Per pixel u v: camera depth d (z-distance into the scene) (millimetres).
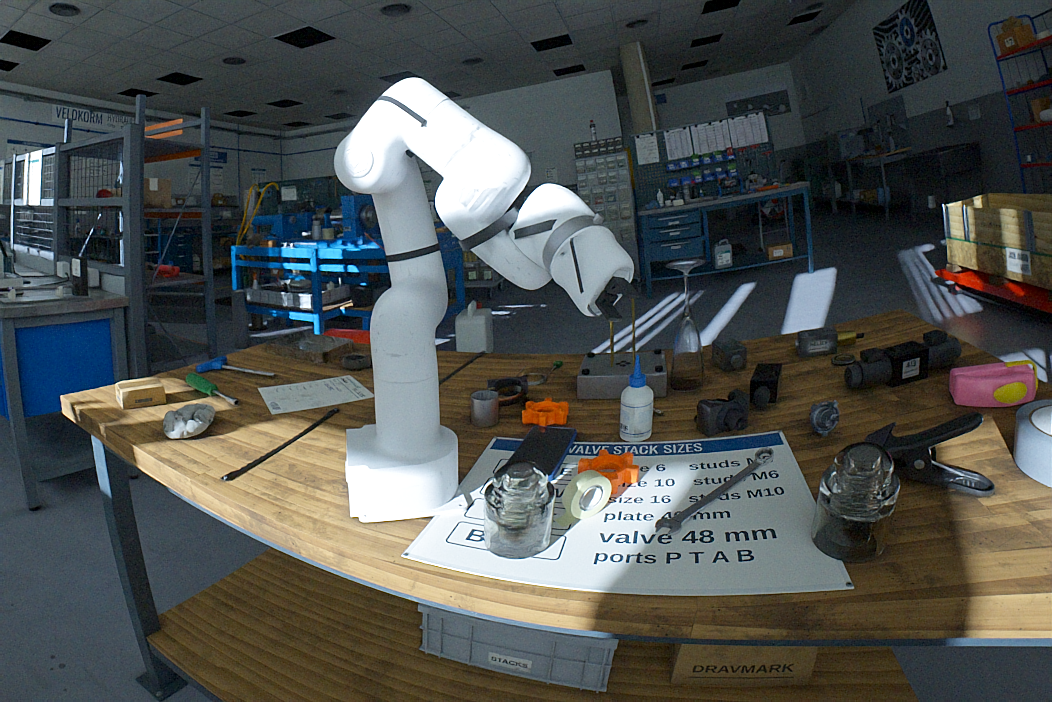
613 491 373
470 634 522
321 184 7337
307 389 875
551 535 334
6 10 4091
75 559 963
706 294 3470
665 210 3968
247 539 1226
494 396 658
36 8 4140
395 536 382
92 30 4812
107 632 676
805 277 2917
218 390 866
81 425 690
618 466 413
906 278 1862
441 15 5056
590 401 645
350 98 8627
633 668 377
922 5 2876
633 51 6195
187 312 4762
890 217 3573
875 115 4348
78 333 1659
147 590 634
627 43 6271
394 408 477
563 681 394
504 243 494
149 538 1167
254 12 4718
